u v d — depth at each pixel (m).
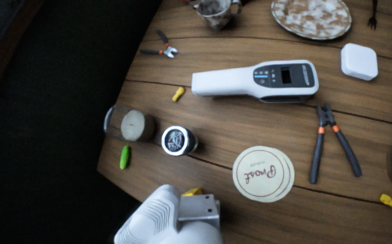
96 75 0.385
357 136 0.180
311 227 0.173
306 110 0.227
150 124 0.310
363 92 0.189
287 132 0.231
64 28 0.268
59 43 0.269
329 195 0.177
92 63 0.364
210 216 0.141
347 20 0.210
